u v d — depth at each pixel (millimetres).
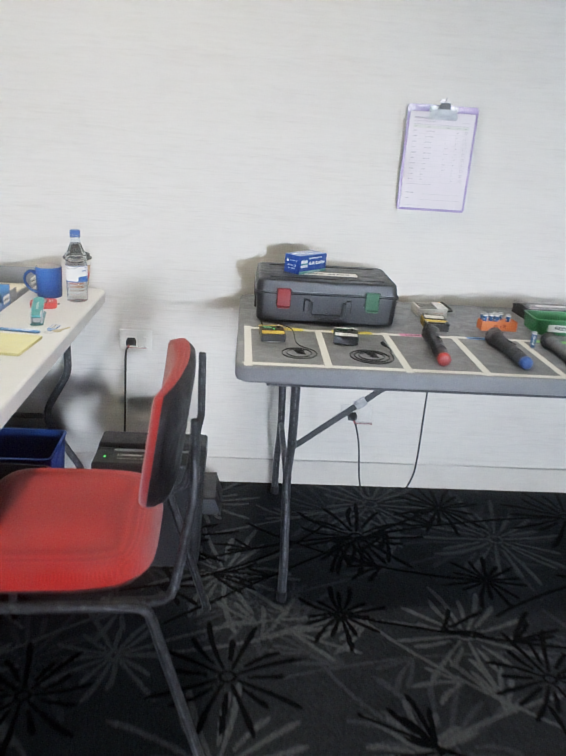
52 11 2006
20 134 2122
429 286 2361
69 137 2132
